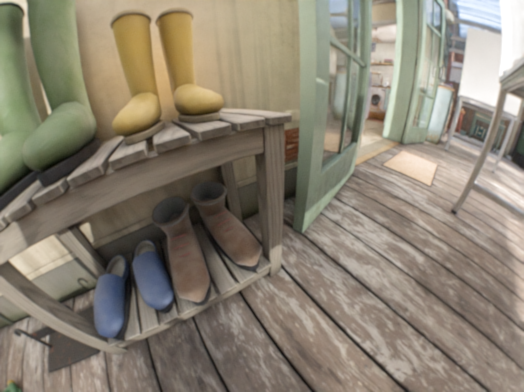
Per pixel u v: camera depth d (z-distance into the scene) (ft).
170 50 0.728
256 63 1.468
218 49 1.211
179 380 0.880
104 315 0.848
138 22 0.504
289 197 2.971
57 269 1.112
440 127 5.318
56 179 0.384
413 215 2.194
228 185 1.812
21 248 0.329
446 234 1.766
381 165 3.745
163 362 0.981
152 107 0.676
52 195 0.367
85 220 1.211
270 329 1.247
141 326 1.029
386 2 4.621
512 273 0.861
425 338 0.909
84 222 1.210
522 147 4.019
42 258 0.977
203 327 1.267
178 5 0.811
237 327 1.273
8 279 0.288
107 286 1.010
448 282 1.224
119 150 0.559
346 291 1.451
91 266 1.239
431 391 0.517
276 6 1.179
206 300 1.183
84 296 1.360
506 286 0.807
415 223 2.060
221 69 1.333
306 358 1.021
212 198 1.827
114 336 0.829
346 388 0.777
